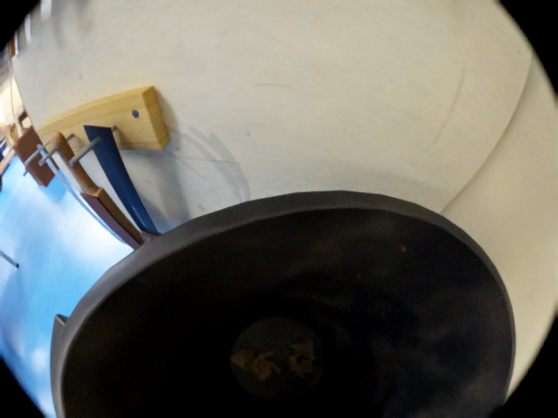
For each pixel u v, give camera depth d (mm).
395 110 109
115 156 129
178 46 90
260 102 126
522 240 53
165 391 99
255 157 170
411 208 85
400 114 110
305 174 179
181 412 100
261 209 80
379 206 85
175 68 104
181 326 120
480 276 66
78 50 66
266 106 128
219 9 70
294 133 144
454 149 115
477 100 69
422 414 54
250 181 198
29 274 310
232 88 118
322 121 131
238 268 110
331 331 321
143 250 65
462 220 153
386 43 72
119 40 75
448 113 92
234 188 211
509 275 62
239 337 379
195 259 79
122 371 60
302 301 267
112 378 50
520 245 55
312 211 83
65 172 230
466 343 65
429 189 162
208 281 103
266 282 158
